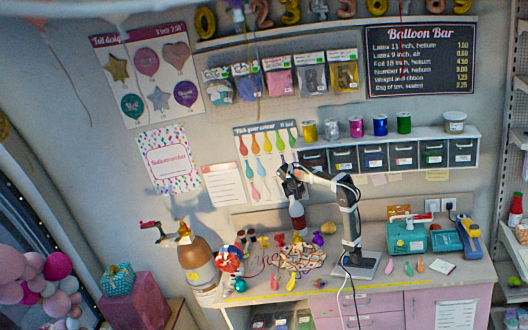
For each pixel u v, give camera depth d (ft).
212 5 4.670
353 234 6.240
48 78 4.881
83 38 4.621
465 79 6.016
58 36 4.567
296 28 5.053
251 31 5.057
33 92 4.974
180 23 4.726
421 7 5.173
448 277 6.486
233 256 6.122
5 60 4.688
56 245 6.417
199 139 6.104
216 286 7.509
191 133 6.000
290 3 4.794
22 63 4.724
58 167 5.825
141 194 6.570
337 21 5.076
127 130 5.688
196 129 5.971
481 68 5.945
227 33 5.001
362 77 5.804
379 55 5.601
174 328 7.889
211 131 6.052
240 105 5.795
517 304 9.444
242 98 5.539
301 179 5.837
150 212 6.866
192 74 5.298
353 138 6.193
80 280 7.125
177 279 8.068
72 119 5.335
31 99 5.032
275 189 6.975
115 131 5.646
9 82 4.857
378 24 5.292
